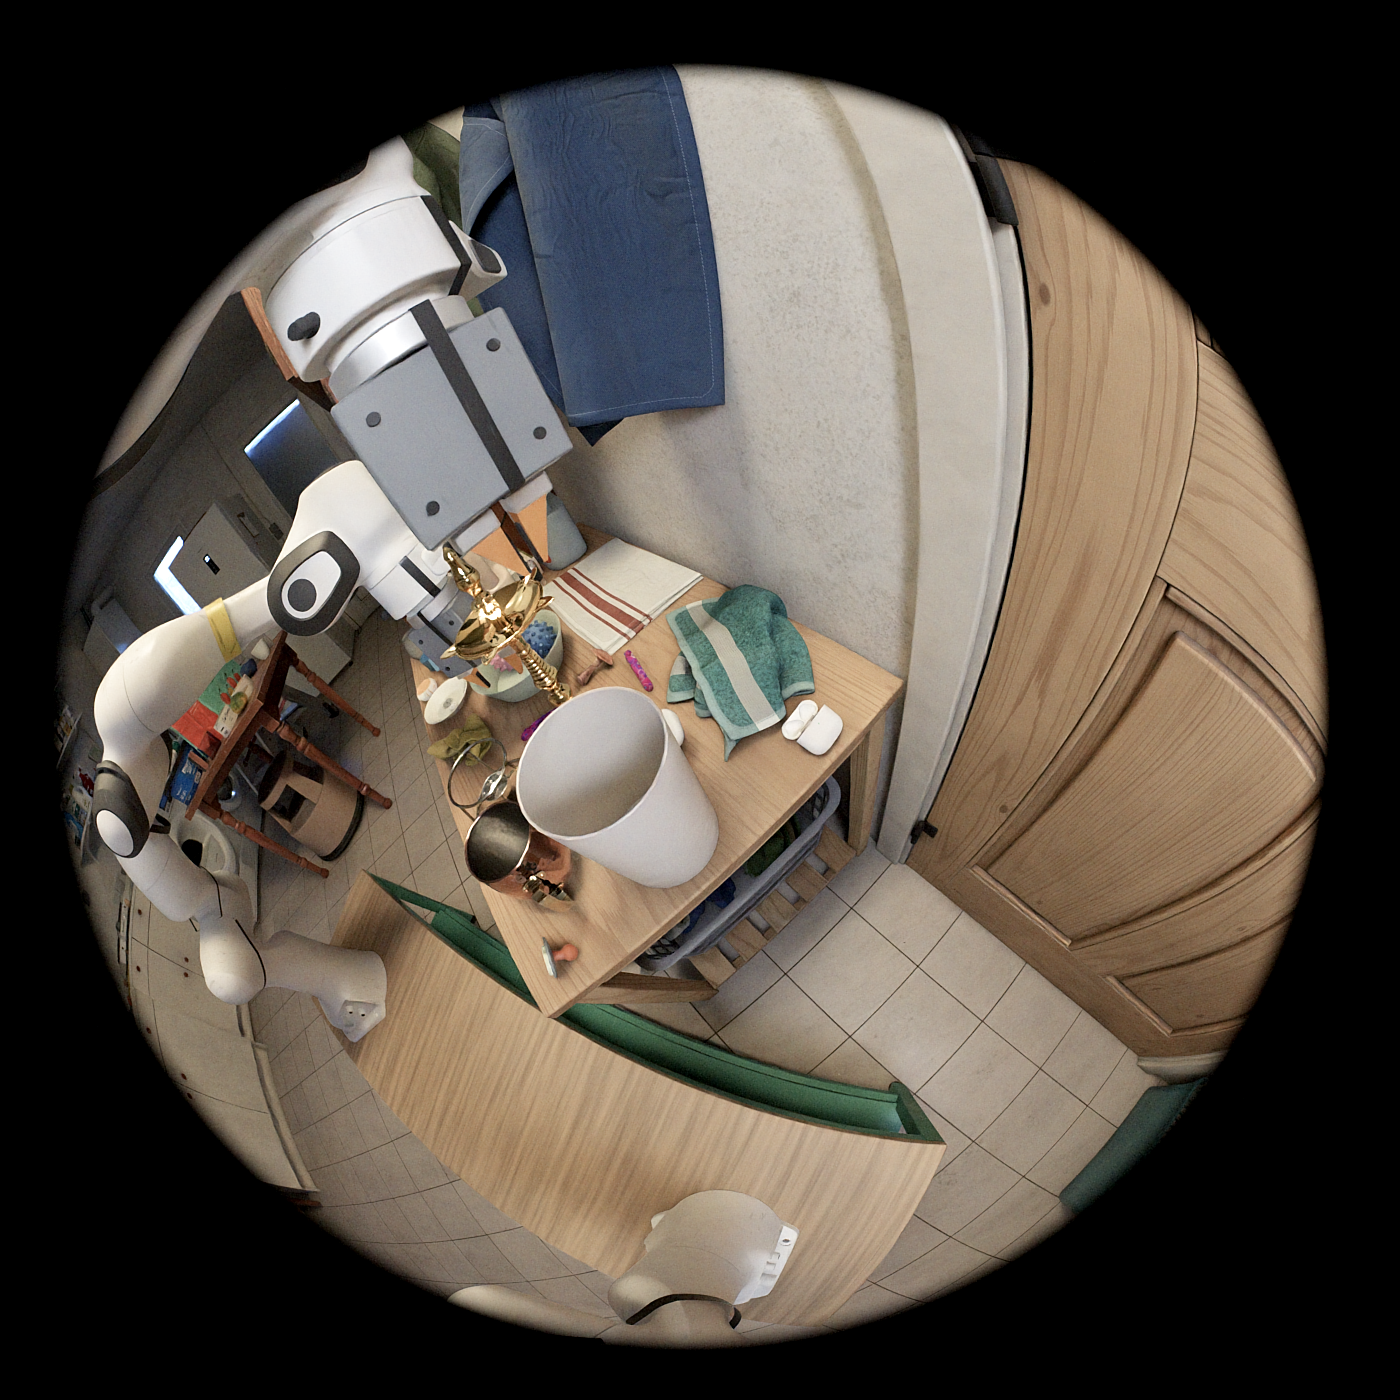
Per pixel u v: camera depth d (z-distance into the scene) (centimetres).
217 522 140.3
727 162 12.8
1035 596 24.9
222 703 94.5
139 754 19.1
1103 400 11.5
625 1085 41.9
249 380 129.9
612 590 72.0
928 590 32.4
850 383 24.9
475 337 11.7
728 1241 19.6
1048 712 30.1
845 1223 22.4
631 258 22.8
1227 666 12.5
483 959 85.6
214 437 132.6
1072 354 11.1
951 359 16.6
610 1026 70.0
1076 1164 23.5
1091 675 23.9
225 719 88.0
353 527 30.1
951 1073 54.7
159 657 19.1
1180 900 22.1
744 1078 57.8
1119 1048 38.2
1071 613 22.8
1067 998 52.7
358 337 8.7
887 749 60.1
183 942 84.6
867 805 67.8
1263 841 10.4
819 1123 34.3
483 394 13.4
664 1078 41.6
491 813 40.8
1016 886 51.5
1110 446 13.0
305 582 28.2
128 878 70.6
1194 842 18.8
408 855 132.1
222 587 161.8
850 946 79.1
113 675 14.2
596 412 30.3
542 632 63.2
